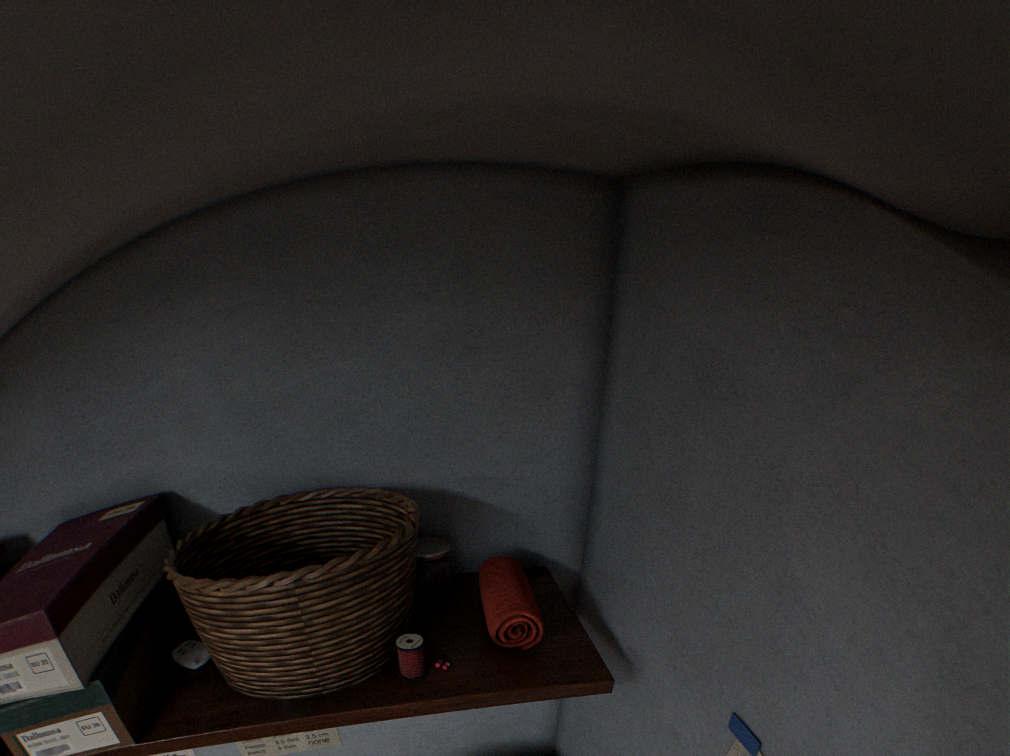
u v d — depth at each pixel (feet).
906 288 0.425
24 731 1.395
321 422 1.799
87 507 1.691
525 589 2.047
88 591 1.323
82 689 1.378
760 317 0.921
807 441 0.961
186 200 0.547
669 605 1.816
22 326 0.671
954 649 0.721
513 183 1.094
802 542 1.086
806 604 1.125
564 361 1.802
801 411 0.941
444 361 1.720
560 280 1.507
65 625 1.211
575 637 2.150
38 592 1.177
